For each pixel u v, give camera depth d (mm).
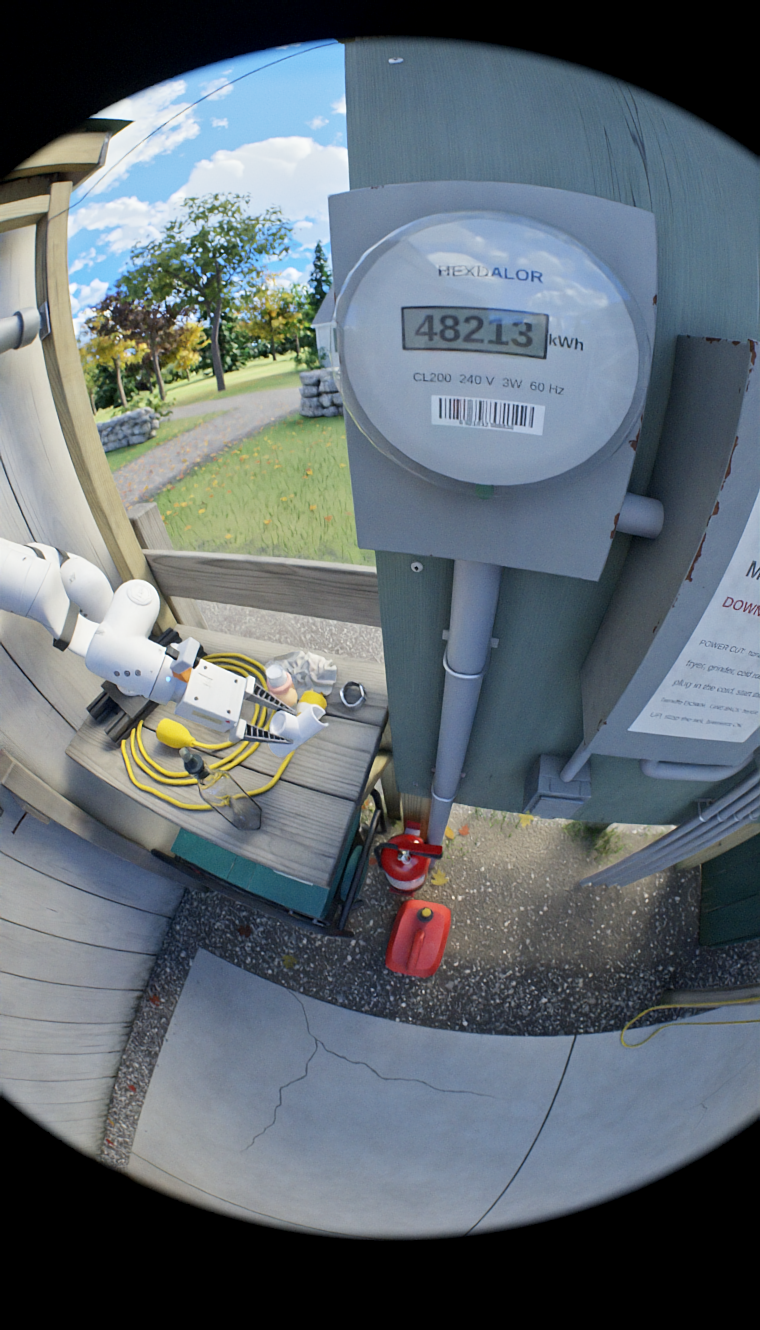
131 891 881
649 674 281
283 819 585
